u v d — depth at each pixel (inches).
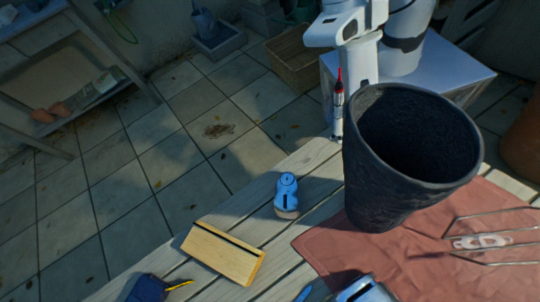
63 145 77.52
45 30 49.74
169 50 85.79
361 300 12.41
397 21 24.91
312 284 14.91
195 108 70.05
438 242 14.34
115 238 53.41
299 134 55.43
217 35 81.97
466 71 28.07
